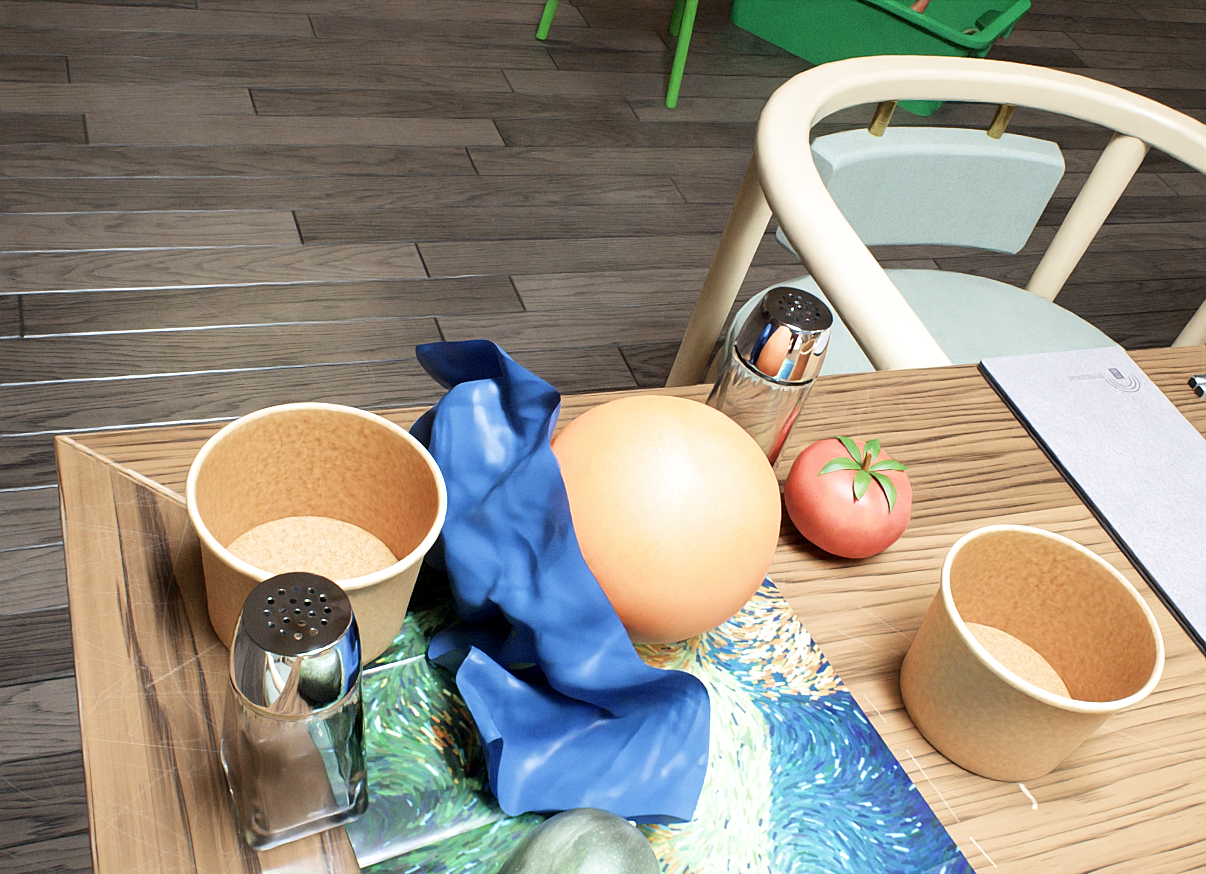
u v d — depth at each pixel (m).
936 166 1.249
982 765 0.501
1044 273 1.398
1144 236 2.502
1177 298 2.356
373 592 0.438
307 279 1.825
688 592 0.444
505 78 2.377
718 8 2.817
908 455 0.642
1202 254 2.503
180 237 1.827
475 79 2.346
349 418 0.482
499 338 1.828
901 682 0.529
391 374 1.722
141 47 2.165
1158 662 0.483
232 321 1.725
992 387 0.699
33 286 1.686
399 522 0.499
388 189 2.031
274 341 1.716
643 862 0.392
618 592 0.442
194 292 1.750
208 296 1.751
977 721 0.487
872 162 1.206
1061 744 0.486
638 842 0.396
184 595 0.483
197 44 2.213
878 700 0.523
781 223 0.979
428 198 2.038
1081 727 0.477
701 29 2.720
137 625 0.469
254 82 2.167
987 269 2.275
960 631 0.472
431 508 0.470
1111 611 0.518
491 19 2.532
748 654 0.524
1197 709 0.561
